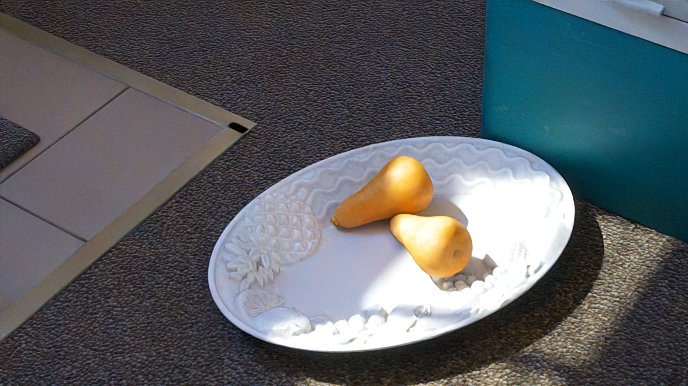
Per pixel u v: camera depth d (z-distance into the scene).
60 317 1.397
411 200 1.458
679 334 1.373
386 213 1.469
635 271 1.445
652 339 1.368
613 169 1.475
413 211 1.471
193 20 1.828
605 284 1.430
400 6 1.852
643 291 1.421
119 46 1.781
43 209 1.529
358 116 1.660
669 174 1.432
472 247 1.403
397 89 1.703
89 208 1.530
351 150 1.538
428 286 1.417
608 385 1.321
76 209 1.529
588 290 1.423
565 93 1.451
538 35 1.425
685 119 1.375
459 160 1.541
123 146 1.617
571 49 1.409
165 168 1.584
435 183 1.533
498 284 1.380
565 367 1.339
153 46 1.781
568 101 1.455
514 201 1.505
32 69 1.742
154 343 1.368
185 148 1.613
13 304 1.408
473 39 1.789
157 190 1.549
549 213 1.466
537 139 1.517
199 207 1.530
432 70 1.734
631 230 1.495
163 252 1.472
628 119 1.420
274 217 1.457
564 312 1.398
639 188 1.469
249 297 1.366
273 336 1.316
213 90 1.704
